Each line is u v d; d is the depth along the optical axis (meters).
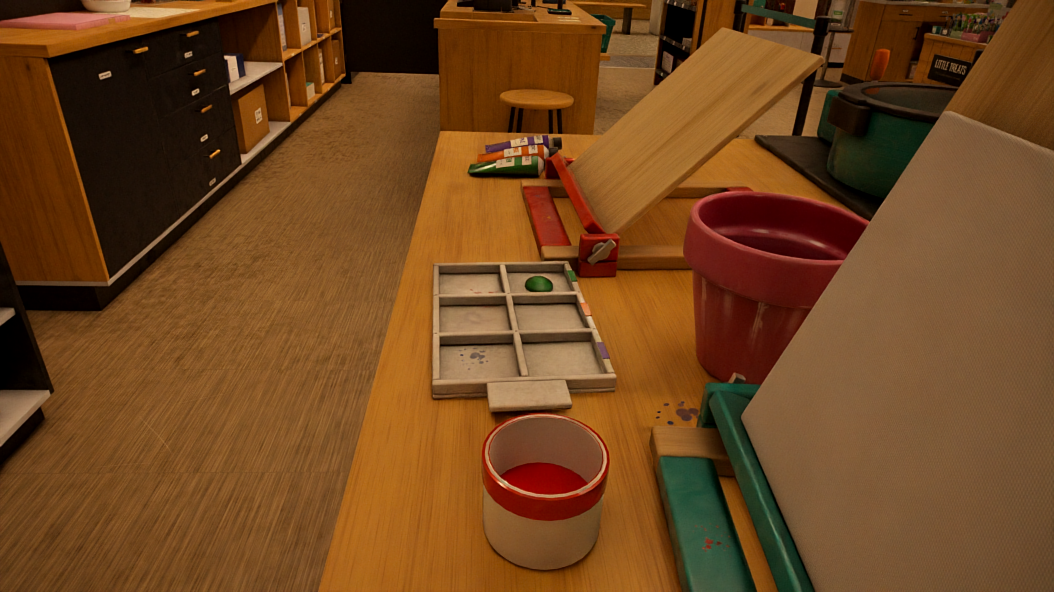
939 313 0.275
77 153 2.107
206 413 1.856
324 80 5.605
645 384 0.515
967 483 0.236
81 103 2.125
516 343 0.534
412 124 4.946
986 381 0.242
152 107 2.577
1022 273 0.242
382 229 3.103
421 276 0.668
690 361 0.547
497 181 0.951
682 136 0.711
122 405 1.873
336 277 2.640
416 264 0.693
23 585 1.348
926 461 0.256
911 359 0.281
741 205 0.551
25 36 2.047
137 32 2.422
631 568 0.360
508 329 0.574
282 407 1.893
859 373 0.310
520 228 0.794
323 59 5.560
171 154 2.737
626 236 0.784
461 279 0.657
